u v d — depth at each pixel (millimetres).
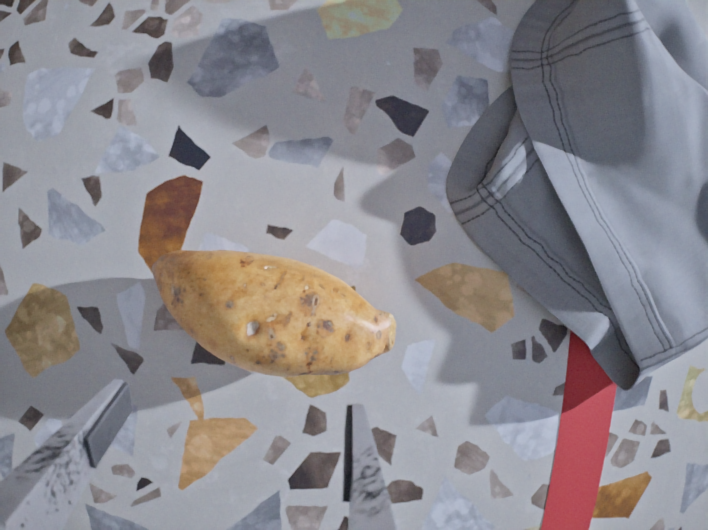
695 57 246
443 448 255
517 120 242
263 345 201
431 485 255
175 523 248
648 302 237
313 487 251
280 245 249
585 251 247
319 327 205
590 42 215
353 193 250
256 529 250
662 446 262
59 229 243
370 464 120
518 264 247
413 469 254
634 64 208
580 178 241
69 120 242
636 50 205
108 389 142
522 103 240
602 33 209
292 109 248
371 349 216
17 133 240
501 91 254
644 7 223
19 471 97
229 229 248
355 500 106
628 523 262
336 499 252
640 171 241
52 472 101
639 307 237
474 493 256
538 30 249
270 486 250
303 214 249
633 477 261
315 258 250
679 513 264
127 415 147
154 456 247
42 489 96
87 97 242
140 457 246
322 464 251
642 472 262
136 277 245
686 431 263
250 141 247
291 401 250
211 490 249
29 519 89
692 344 232
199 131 246
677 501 264
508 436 256
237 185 247
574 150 239
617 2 199
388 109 251
